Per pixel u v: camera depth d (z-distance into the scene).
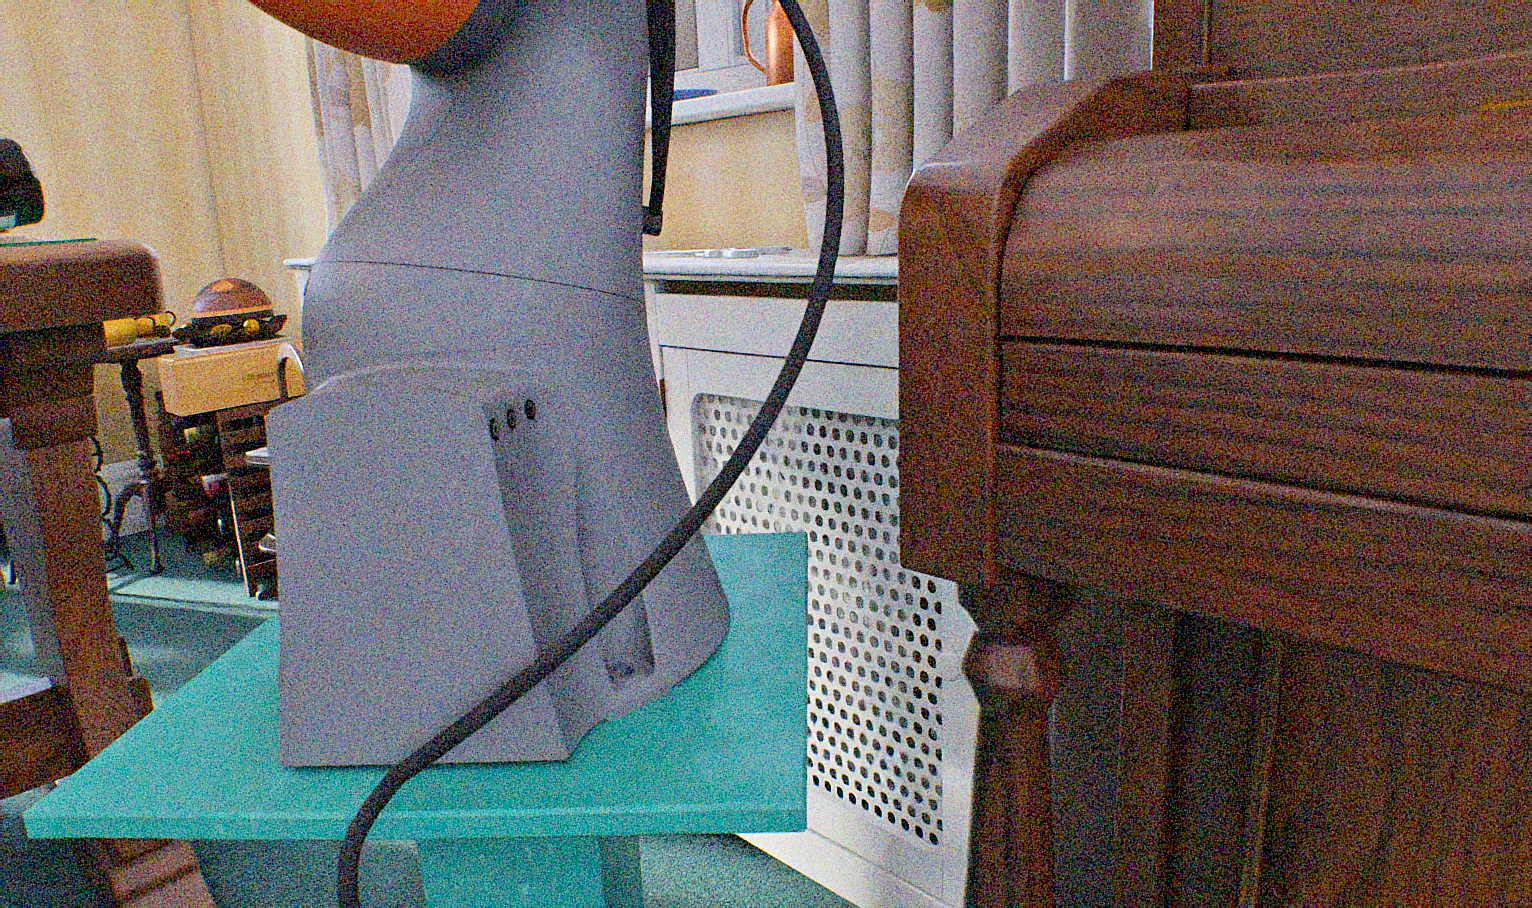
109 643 1.140
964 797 0.988
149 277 0.889
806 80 1.049
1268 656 0.641
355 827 0.371
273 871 1.302
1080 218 0.396
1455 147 0.319
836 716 1.114
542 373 0.443
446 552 0.397
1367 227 0.323
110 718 1.136
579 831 0.391
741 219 1.385
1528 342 0.293
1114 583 0.411
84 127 2.617
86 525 1.061
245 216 2.720
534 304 0.440
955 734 0.980
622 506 0.470
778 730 0.438
